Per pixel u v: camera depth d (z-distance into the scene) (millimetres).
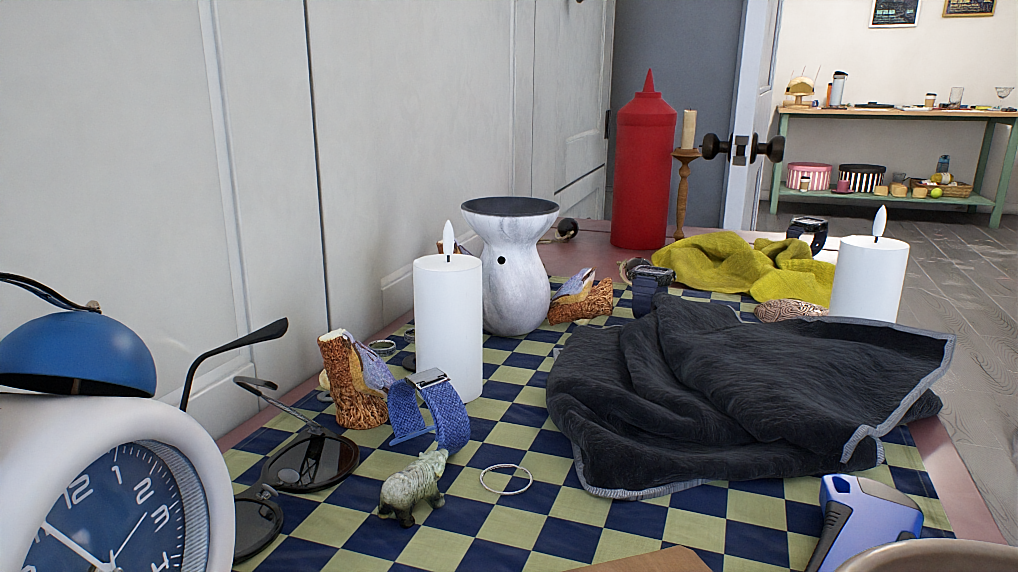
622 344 547
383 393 471
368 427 471
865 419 451
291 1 490
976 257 3997
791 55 5418
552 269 864
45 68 335
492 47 886
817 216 5122
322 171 547
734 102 2178
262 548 350
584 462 426
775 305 688
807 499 400
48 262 346
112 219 378
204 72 429
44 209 341
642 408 443
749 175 1461
